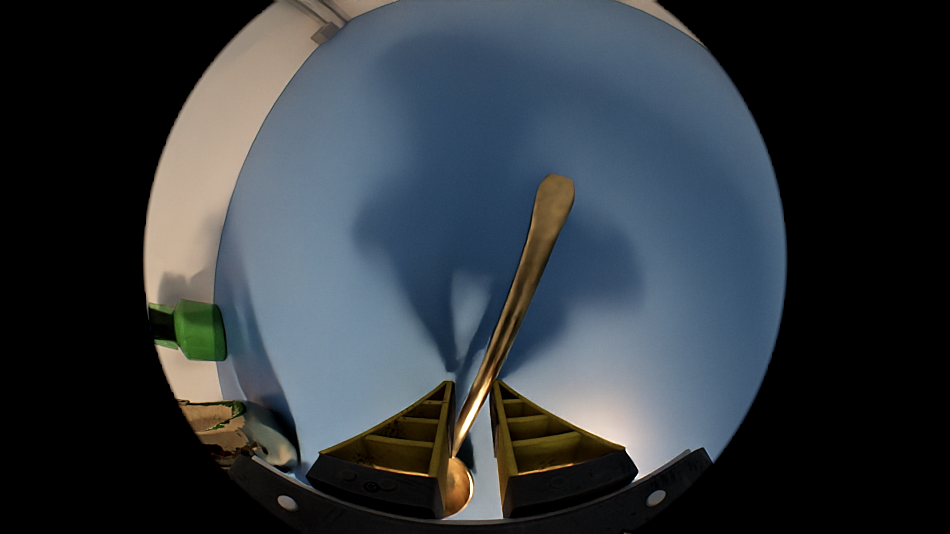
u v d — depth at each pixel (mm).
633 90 117
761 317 63
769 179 57
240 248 237
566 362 115
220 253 276
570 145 128
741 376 63
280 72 259
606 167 120
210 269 269
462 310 136
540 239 115
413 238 150
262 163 247
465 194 144
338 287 165
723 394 70
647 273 108
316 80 240
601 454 52
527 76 142
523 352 123
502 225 135
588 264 119
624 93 119
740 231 82
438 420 78
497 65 151
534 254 113
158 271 127
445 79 163
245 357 214
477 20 168
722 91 77
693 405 81
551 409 113
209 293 270
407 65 180
